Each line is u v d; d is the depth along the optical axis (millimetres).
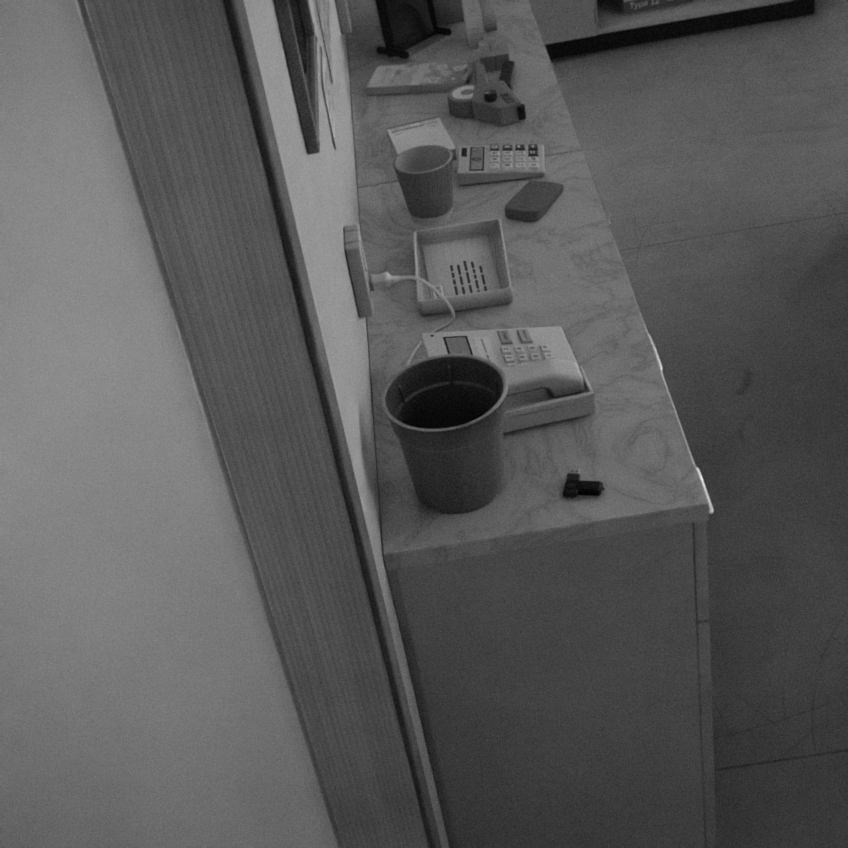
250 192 1178
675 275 3822
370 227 2458
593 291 2190
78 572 1491
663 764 2090
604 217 2362
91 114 1176
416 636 1890
